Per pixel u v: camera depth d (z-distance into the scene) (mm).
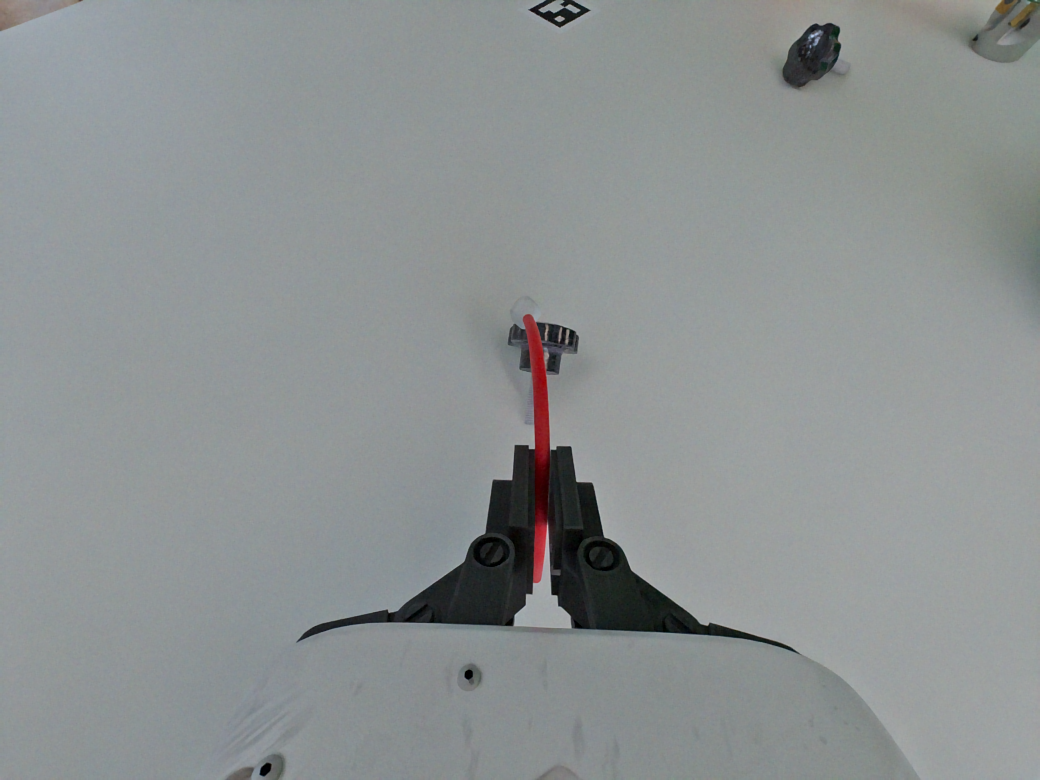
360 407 232
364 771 51
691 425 227
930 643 185
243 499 212
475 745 53
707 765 52
